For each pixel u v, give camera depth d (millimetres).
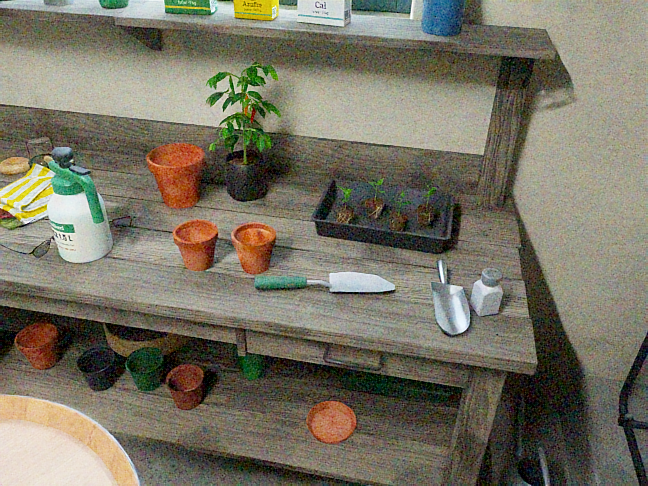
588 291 1765
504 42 1261
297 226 1473
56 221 1252
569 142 1522
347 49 1503
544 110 1489
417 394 1702
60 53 1675
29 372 1782
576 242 1681
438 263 1293
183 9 1400
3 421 874
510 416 2059
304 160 1683
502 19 1390
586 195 1595
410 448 1579
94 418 1635
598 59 1396
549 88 1457
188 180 1479
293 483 1815
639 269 1688
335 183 1578
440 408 1698
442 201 1531
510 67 1376
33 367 1790
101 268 1302
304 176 1707
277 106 1631
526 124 1519
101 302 1236
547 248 1710
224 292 1242
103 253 1330
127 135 1756
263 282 1238
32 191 1493
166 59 1620
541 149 1548
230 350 1875
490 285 1158
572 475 1825
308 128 1650
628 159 1516
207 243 1252
